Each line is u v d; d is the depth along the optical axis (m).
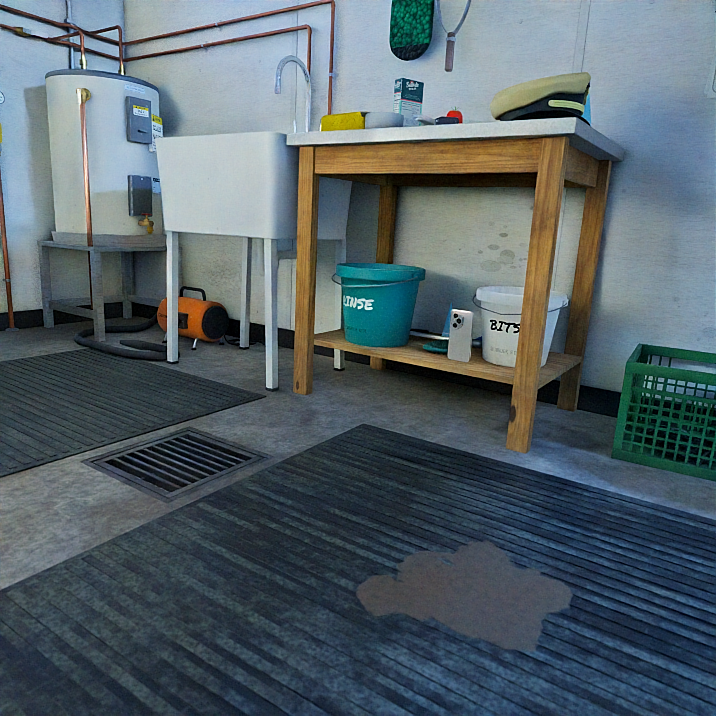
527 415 1.600
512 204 2.080
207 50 2.802
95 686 0.747
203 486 1.332
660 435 1.694
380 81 2.301
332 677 0.782
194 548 1.067
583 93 1.516
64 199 2.708
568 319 2.032
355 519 1.201
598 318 1.975
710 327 1.791
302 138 1.849
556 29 1.905
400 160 1.708
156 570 1.000
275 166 1.895
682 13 1.705
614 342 1.958
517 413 1.615
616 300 1.933
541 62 1.948
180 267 3.048
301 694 0.751
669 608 0.965
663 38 1.741
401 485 1.368
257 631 0.865
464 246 2.210
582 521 1.246
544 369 1.766
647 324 1.891
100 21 3.010
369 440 1.648
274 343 2.056
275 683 0.770
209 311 2.625
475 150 1.574
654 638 0.893
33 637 0.826
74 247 2.721
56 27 2.839
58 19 2.840
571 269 2.000
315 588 0.973
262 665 0.796
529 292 1.542
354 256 2.506
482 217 2.151
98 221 2.706
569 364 1.858
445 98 2.159
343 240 2.310
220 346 2.764
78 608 0.895
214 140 1.998
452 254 2.243
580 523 1.231
